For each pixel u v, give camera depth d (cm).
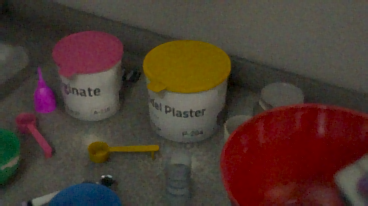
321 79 118.0
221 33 123.9
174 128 113.4
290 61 119.3
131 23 134.8
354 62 112.3
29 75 132.0
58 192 97.5
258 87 125.5
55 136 117.7
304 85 119.4
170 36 131.3
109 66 113.3
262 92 110.9
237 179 96.5
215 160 111.7
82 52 116.3
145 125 119.4
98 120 120.7
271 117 98.3
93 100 117.2
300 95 109.9
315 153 101.9
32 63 135.6
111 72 115.1
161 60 113.2
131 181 108.3
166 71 110.6
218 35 124.6
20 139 117.4
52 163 112.2
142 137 116.9
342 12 107.9
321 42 113.4
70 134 118.0
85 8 139.4
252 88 126.5
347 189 48.4
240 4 117.7
